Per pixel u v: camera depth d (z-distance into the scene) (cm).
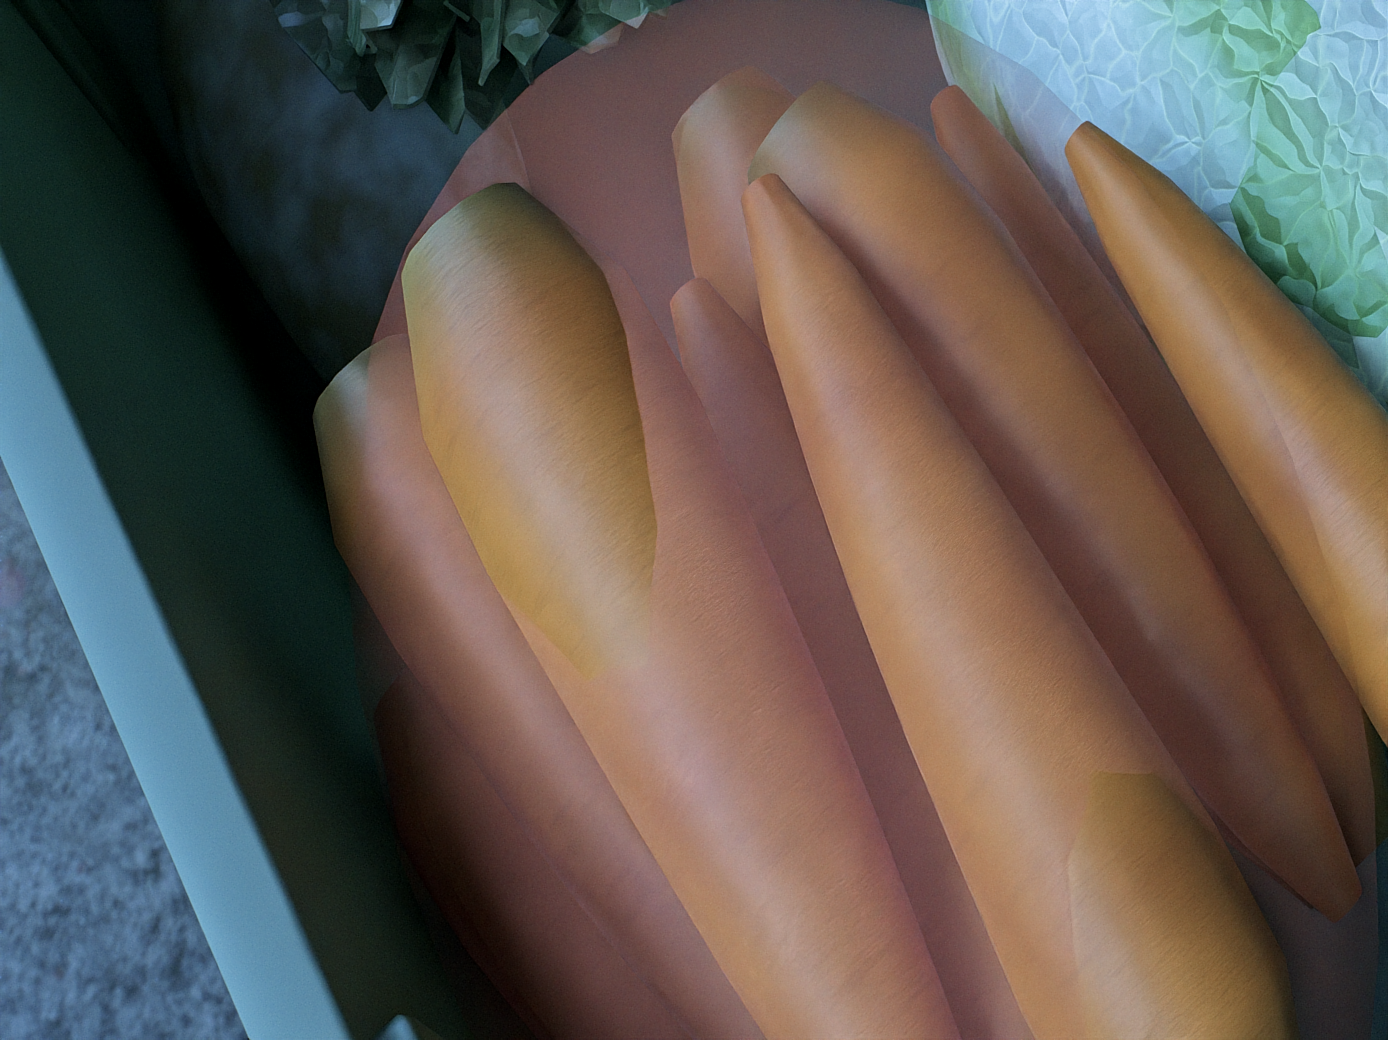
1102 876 32.4
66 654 55.6
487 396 33.0
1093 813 32.7
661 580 32.7
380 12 45.3
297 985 29.3
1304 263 45.2
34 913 53.0
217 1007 52.2
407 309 34.6
